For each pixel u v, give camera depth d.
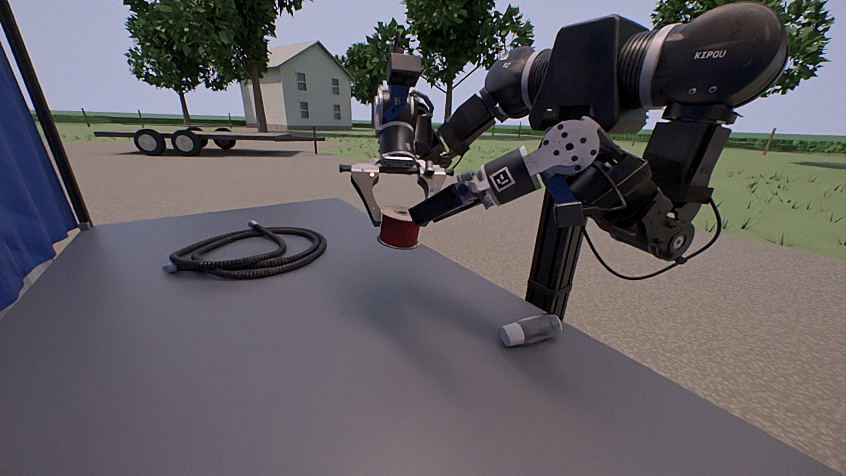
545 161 0.330
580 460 0.294
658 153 0.405
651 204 0.371
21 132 0.674
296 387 0.364
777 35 0.311
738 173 8.366
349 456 0.291
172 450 0.292
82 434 0.304
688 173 0.388
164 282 0.581
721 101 0.355
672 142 0.391
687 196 0.393
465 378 0.384
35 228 0.628
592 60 0.440
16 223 0.592
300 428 0.316
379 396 0.355
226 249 0.732
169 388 0.357
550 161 0.328
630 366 0.412
